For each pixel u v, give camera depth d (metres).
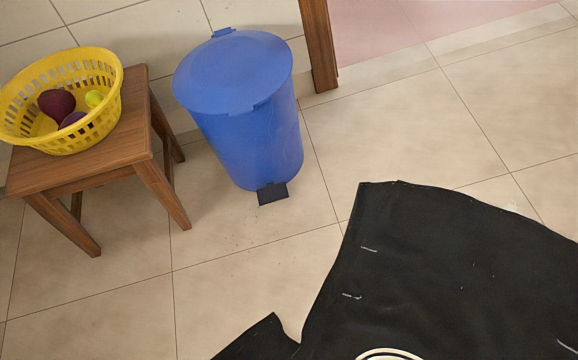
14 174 1.002
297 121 1.161
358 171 1.217
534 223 1.037
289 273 1.085
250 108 0.972
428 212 1.099
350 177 1.211
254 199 1.230
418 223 1.087
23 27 1.099
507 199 1.088
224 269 1.125
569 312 0.912
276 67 1.017
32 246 1.282
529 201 1.075
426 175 1.169
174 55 1.228
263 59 1.024
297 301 1.042
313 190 1.209
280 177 1.205
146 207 1.285
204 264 1.144
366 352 0.940
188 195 1.281
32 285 1.207
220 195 1.259
